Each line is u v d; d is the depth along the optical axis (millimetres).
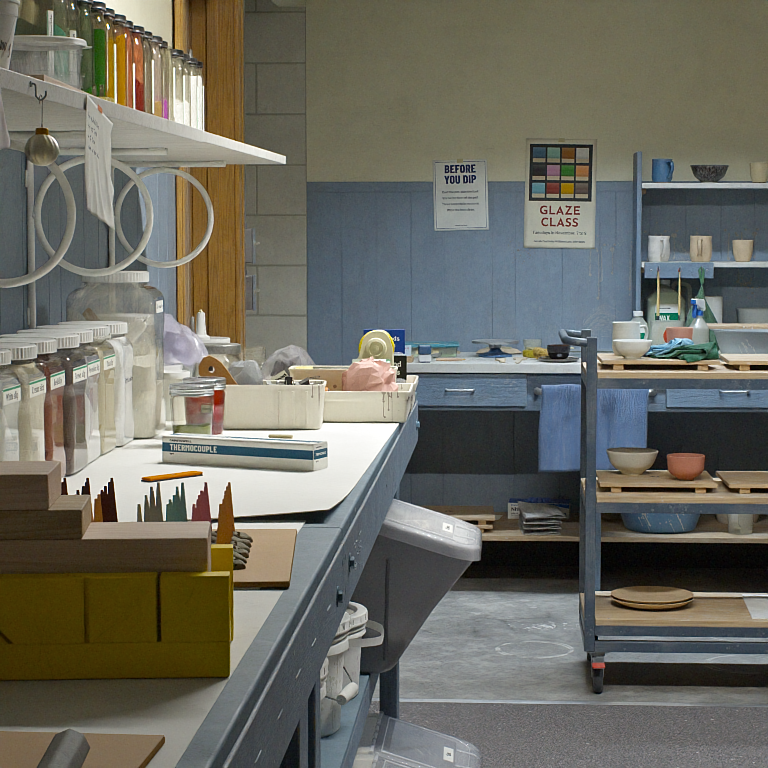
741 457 7658
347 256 7689
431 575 3794
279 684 1664
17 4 1991
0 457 2408
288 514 2414
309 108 7650
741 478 5745
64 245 2609
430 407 7075
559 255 7637
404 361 3795
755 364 5593
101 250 3778
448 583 3809
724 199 7579
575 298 7647
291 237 7697
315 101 7647
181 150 3335
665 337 7022
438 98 7616
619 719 5336
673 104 7561
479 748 5040
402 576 3799
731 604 5829
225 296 5619
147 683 1521
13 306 3109
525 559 7735
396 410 3513
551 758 4945
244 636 1695
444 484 7740
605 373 5549
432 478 7742
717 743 5088
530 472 7715
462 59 7597
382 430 3389
